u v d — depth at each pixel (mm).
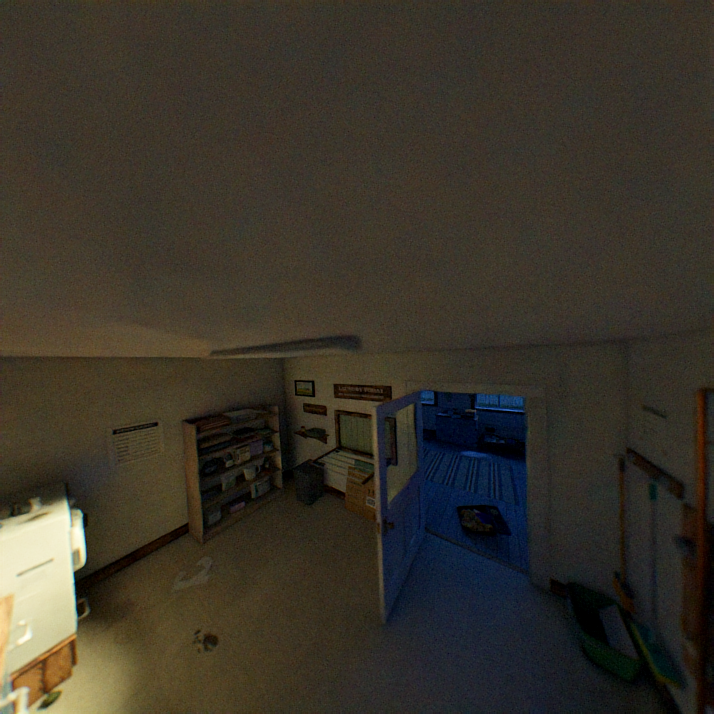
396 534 1635
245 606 1586
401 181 114
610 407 1418
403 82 74
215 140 91
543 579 1649
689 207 140
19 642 950
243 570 1864
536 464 1639
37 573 1168
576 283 281
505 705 1105
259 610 1558
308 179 112
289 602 1605
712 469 829
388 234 162
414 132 90
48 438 1612
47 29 60
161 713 1106
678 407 979
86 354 1468
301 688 1179
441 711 1091
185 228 149
